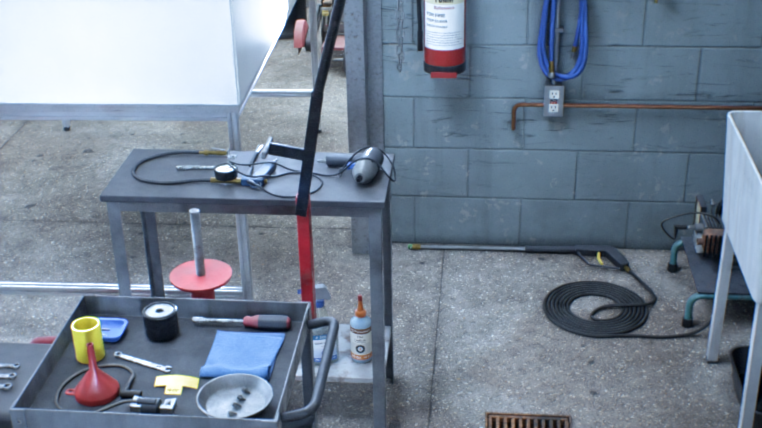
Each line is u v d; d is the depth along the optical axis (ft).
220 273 9.266
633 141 13.554
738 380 11.032
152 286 11.550
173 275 9.255
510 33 13.107
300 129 17.985
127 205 10.123
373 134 13.844
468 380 11.762
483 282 13.554
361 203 9.812
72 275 13.945
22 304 13.351
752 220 9.709
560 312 12.867
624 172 13.748
